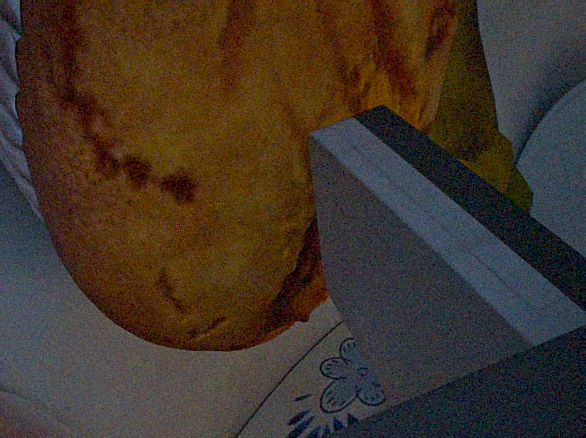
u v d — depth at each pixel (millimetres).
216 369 243
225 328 148
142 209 128
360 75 133
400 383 113
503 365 60
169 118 122
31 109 128
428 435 58
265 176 128
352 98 134
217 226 131
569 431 56
